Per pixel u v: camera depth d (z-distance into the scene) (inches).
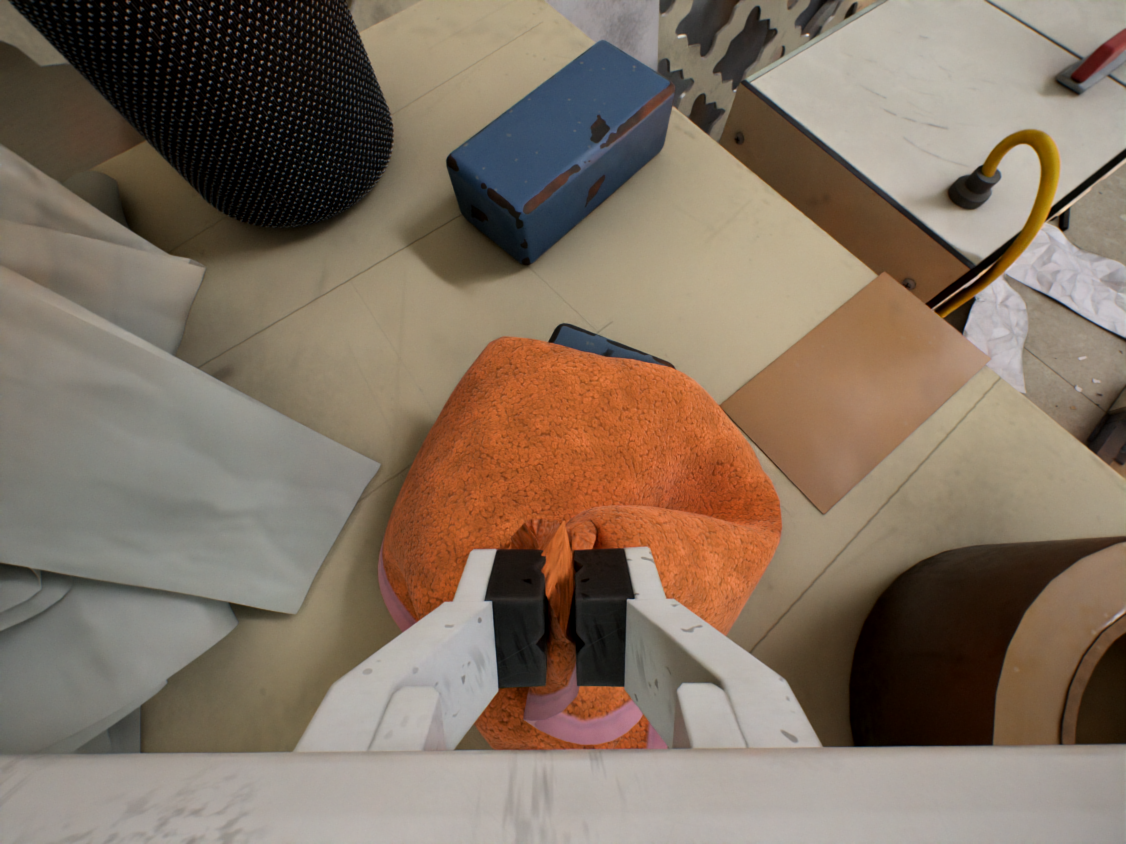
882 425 6.17
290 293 7.03
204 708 5.26
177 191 7.72
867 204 9.78
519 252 6.72
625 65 6.79
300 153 6.08
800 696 5.19
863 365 6.45
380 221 7.43
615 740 3.94
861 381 6.37
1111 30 10.87
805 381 6.39
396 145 7.95
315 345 6.73
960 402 6.26
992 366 39.03
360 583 5.67
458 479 4.58
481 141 6.36
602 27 16.14
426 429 6.29
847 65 10.67
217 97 5.17
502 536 4.29
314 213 6.92
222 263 7.23
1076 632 3.66
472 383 4.98
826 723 5.10
